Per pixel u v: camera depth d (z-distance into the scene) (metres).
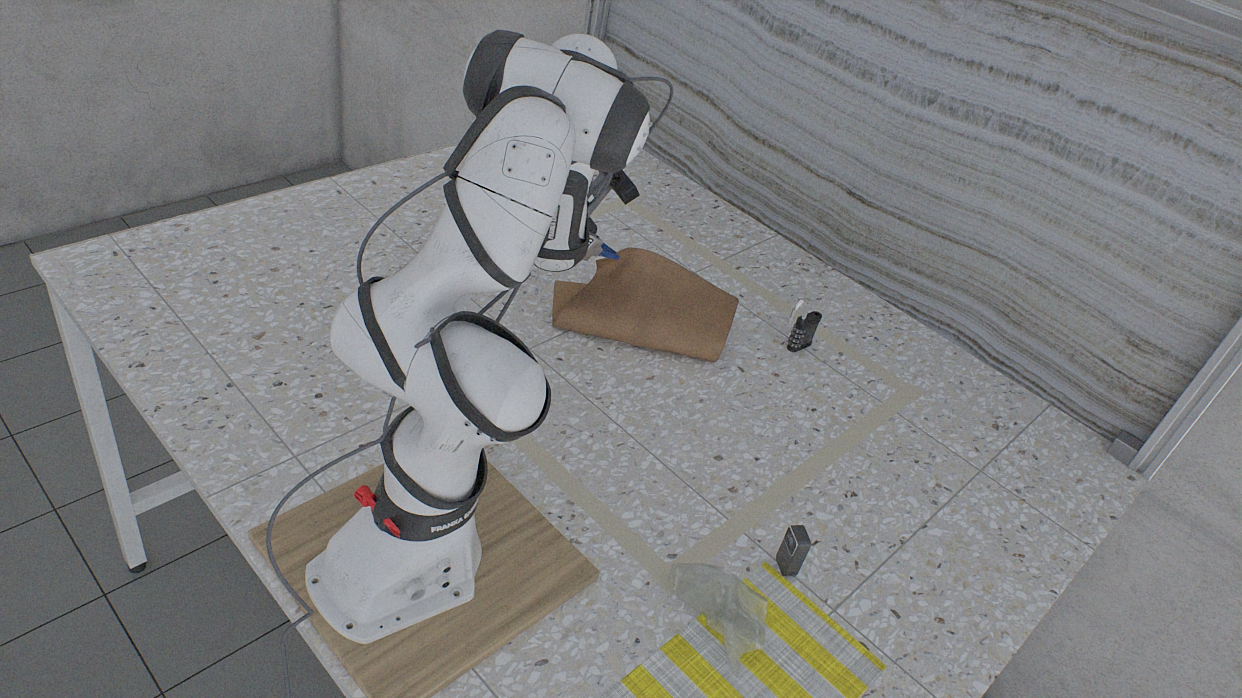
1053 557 1.380
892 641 1.212
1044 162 1.538
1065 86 1.472
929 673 1.182
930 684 1.169
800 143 1.882
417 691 1.031
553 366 1.536
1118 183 1.465
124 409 2.439
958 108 1.613
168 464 2.320
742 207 2.056
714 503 1.353
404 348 0.928
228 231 1.684
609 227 1.914
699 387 1.555
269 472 1.262
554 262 1.369
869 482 1.442
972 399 1.654
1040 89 1.502
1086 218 1.520
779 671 1.146
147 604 2.012
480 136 0.927
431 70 2.941
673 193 2.074
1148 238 1.461
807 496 1.395
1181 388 1.504
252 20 3.039
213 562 2.121
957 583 1.309
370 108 3.310
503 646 1.113
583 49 1.071
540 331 1.604
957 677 1.184
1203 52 1.320
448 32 2.803
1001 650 1.229
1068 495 1.494
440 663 1.062
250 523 1.192
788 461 1.449
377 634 1.069
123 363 1.379
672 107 2.104
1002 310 1.686
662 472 1.385
